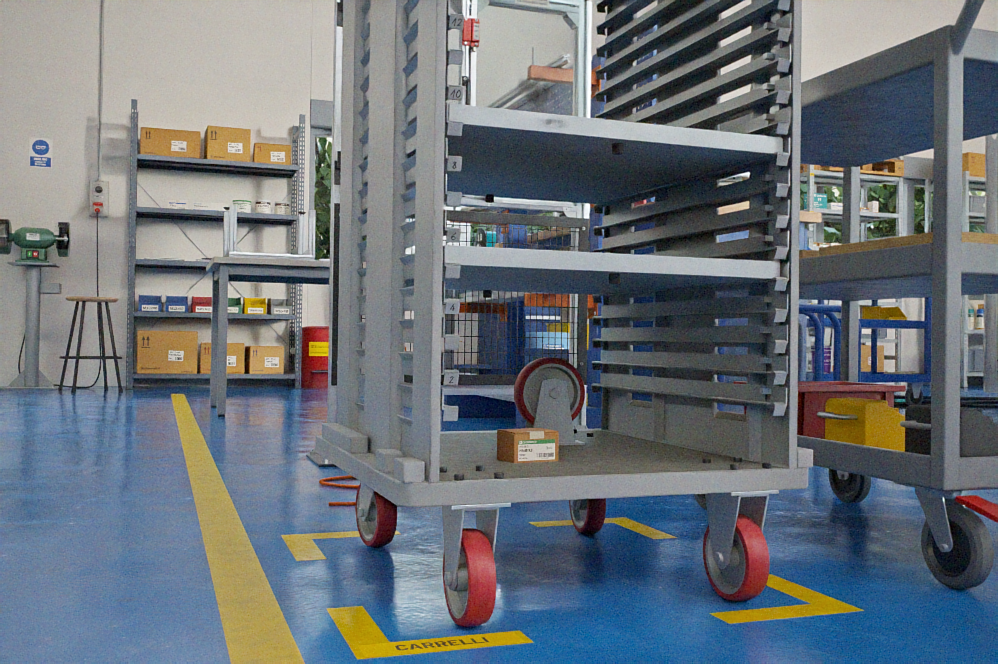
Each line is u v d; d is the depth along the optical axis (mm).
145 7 7097
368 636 1209
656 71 1759
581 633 1236
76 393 6096
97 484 2407
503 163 1501
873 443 1789
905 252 1535
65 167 6912
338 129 2923
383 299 1440
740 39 1510
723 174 1550
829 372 5981
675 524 1988
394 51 1404
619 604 1375
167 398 5740
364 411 1547
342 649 1159
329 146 10413
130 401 5434
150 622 1256
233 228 4548
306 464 2844
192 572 1525
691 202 1636
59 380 6891
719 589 1416
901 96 1693
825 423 1896
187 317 7157
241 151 6970
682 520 2034
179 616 1285
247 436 3619
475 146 1372
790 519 2064
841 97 1705
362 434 1530
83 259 6948
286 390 6793
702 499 2176
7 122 6790
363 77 1667
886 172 8556
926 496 1519
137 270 7068
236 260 4472
